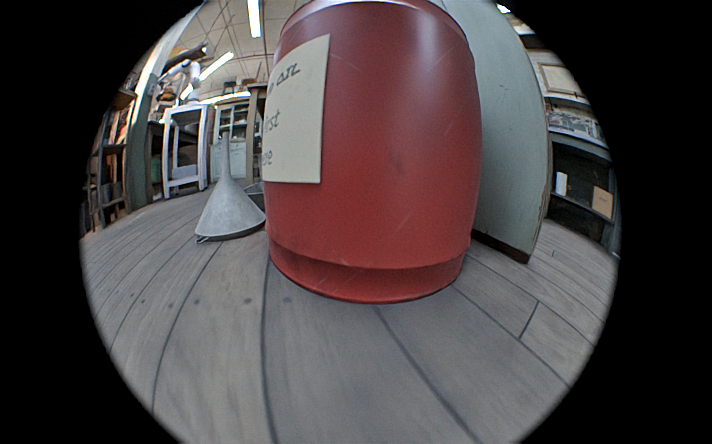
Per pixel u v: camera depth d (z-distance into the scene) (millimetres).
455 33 54
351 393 60
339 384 65
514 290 123
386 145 90
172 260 146
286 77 90
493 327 88
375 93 79
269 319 105
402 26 53
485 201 230
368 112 84
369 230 109
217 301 109
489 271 165
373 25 55
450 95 78
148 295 77
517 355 55
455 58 66
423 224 108
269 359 74
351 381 67
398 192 99
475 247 234
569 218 644
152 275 105
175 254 161
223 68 2151
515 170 163
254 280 145
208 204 227
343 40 65
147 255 137
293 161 108
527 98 92
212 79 2415
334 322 110
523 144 136
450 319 107
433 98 78
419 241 112
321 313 117
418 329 102
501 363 56
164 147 641
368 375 71
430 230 110
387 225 107
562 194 563
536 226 141
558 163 667
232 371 58
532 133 113
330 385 64
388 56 67
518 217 172
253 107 869
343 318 114
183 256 161
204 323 83
